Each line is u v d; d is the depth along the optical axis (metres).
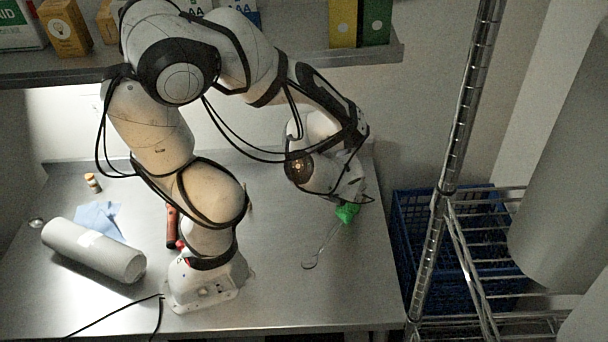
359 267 1.130
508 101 1.314
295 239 1.209
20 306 1.117
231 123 1.357
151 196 1.370
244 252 1.190
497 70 1.239
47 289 1.148
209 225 0.880
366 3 0.831
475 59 0.458
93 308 1.098
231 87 0.747
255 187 1.367
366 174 1.374
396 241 1.447
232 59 0.687
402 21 1.133
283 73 0.747
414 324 0.856
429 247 0.689
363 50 0.882
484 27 0.432
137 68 0.609
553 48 1.103
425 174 1.525
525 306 1.336
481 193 1.597
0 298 1.138
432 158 1.472
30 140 1.393
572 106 0.383
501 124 1.375
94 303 1.108
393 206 1.451
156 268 1.172
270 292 1.095
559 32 1.073
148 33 0.613
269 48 0.731
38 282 1.166
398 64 1.221
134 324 1.058
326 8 1.064
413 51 1.194
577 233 0.423
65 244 1.149
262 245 1.203
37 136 1.382
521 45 1.186
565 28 1.047
